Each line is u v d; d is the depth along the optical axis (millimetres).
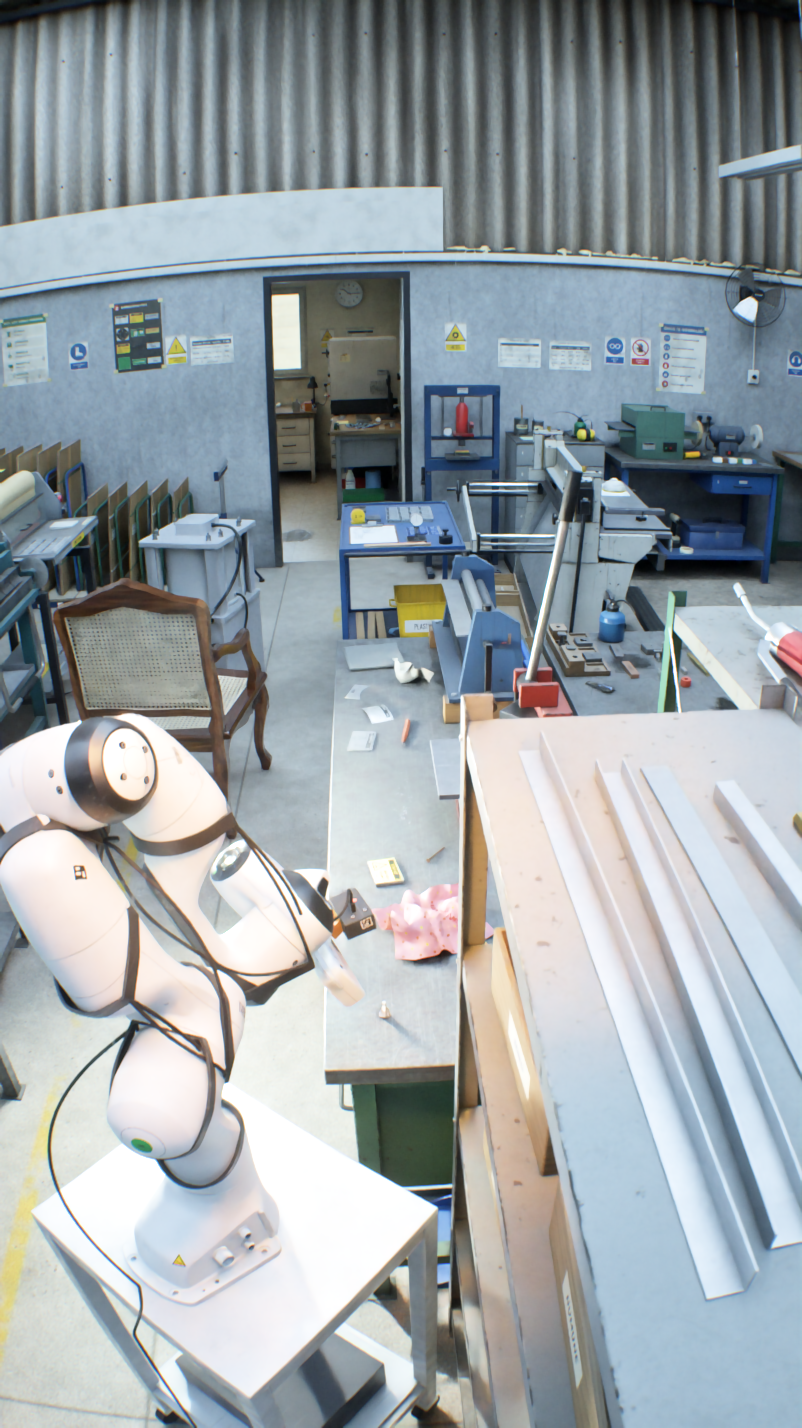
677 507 6580
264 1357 886
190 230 5496
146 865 1030
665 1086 559
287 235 5571
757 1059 575
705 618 1614
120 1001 828
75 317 5680
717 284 5856
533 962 682
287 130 5259
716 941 694
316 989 2715
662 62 5142
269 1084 2357
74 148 5198
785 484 6537
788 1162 481
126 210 5384
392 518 4540
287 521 7816
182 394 5997
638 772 940
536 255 5697
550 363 6072
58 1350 1540
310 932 1129
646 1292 418
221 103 5168
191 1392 1321
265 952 1110
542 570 4564
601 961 677
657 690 2603
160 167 5299
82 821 844
